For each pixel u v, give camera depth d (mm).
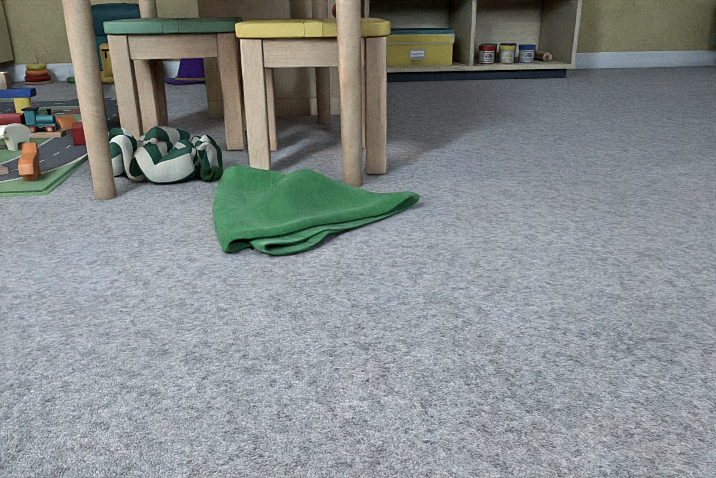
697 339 587
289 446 451
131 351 577
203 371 544
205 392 515
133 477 423
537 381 525
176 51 1268
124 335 605
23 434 467
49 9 2534
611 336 593
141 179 1113
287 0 1644
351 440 457
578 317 629
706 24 2874
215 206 889
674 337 590
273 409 492
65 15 922
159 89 1539
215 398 507
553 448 446
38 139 1459
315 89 1737
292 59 1074
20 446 454
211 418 483
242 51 1058
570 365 547
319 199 927
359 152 1056
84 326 622
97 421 481
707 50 2915
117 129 1238
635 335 595
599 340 587
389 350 574
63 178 1137
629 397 502
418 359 559
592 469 426
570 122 1623
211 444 454
